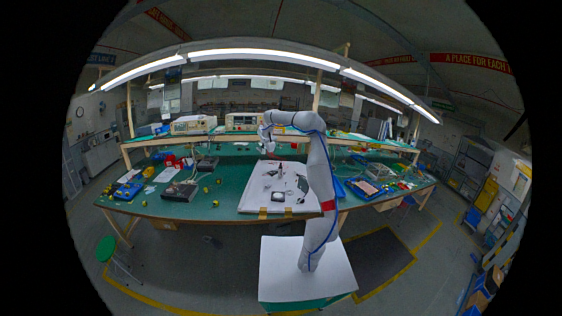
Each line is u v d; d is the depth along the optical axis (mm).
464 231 1221
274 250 611
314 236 384
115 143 1764
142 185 715
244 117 1127
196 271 828
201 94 4695
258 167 1271
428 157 3972
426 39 1011
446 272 716
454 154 3095
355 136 1726
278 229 1366
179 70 816
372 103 7157
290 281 467
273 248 621
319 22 1778
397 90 957
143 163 1021
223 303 650
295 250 626
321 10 1360
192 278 748
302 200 885
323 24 1832
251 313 636
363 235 1527
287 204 855
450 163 3302
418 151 2006
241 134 1119
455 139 2987
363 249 1326
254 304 718
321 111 6661
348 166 1626
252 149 1796
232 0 969
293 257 587
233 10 1264
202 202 771
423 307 478
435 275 759
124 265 392
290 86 5709
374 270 1053
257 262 1109
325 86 1804
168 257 813
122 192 537
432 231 1449
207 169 1103
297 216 811
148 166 951
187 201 713
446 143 3434
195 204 738
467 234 1123
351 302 767
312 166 469
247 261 1096
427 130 4312
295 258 582
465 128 2450
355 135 1798
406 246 1285
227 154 1551
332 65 855
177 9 649
